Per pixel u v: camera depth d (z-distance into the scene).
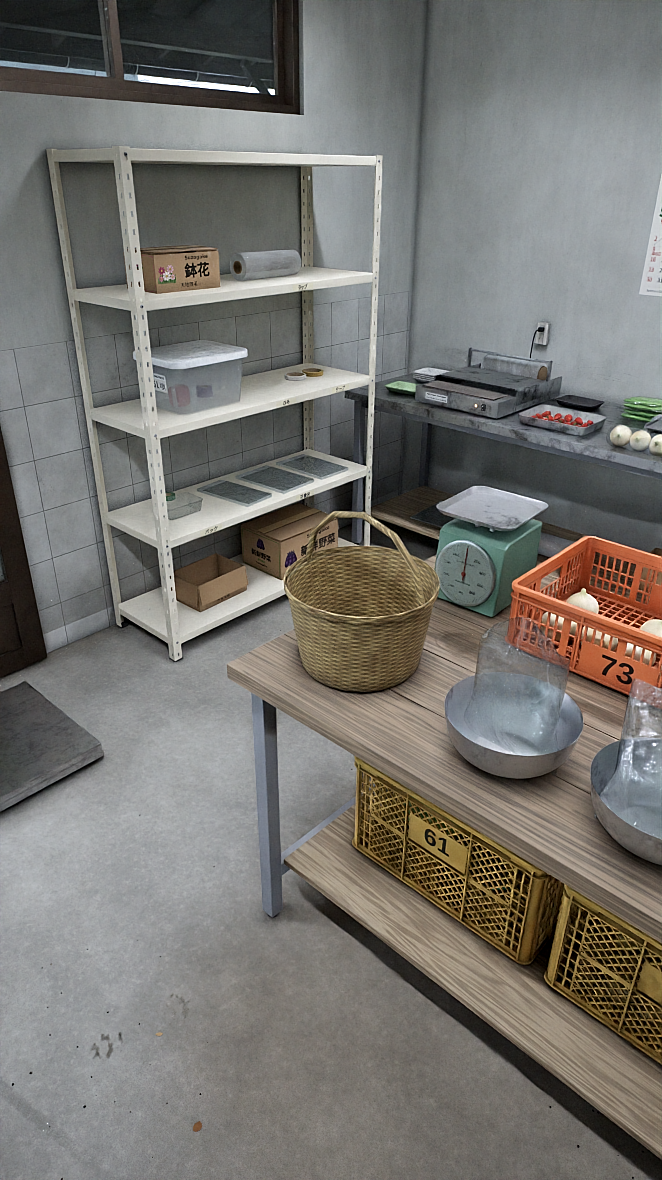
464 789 1.319
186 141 2.855
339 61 3.240
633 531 3.682
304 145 3.251
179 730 2.719
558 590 1.848
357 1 3.206
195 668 3.063
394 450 4.422
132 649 3.184
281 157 2.672
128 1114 1.606
